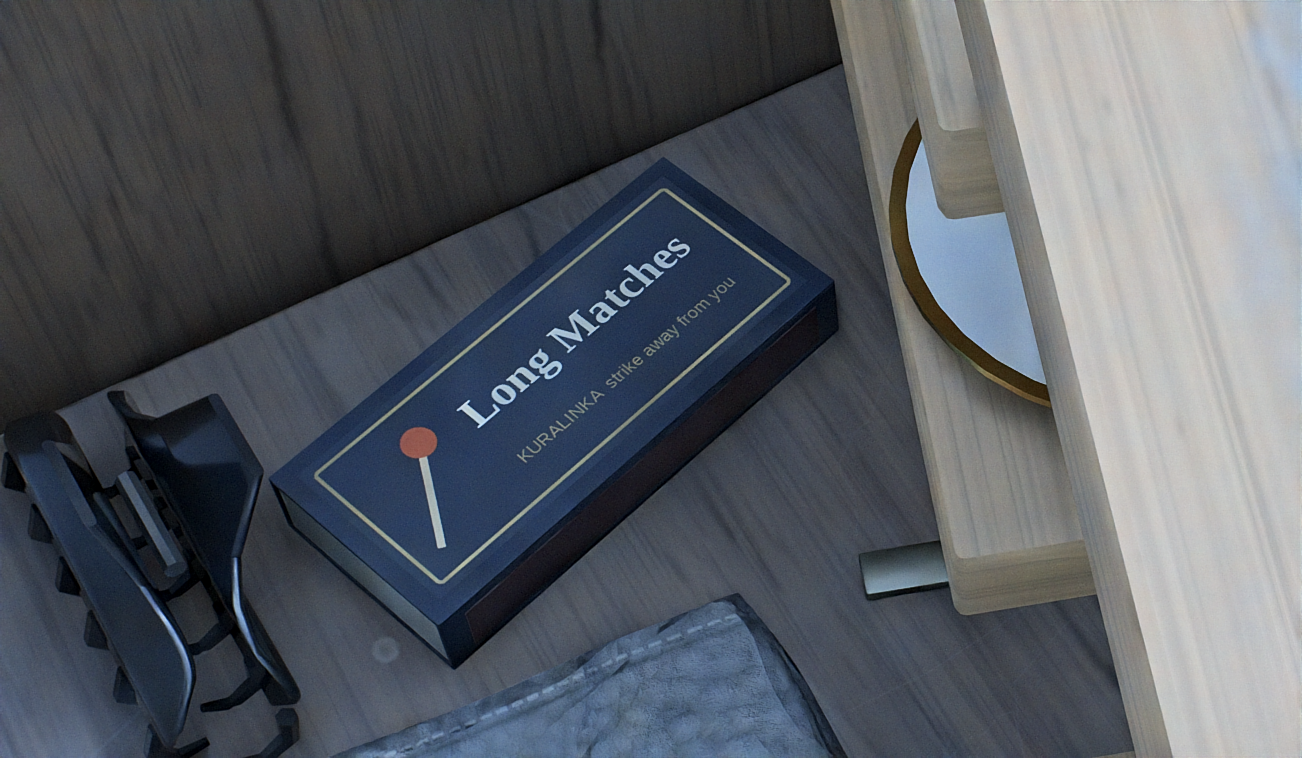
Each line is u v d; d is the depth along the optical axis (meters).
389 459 0.529
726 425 0.553
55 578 0.535
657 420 0.534
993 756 0.510
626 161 0.596
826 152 0.597
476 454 0.530
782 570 0.534
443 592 0.511
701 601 0.530
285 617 0.529
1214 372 0.199
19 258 0.531
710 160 0.596
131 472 0.513
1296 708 0.183
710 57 0.596
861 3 0.405
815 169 0.594
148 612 0.495
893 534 0.539
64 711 0.518
